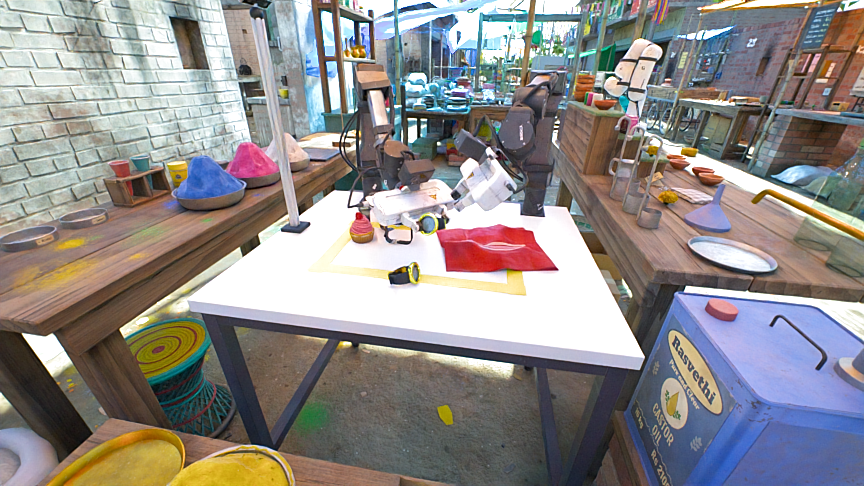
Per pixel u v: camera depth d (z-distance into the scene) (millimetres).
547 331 595
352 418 1242
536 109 613
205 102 2796
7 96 1637
